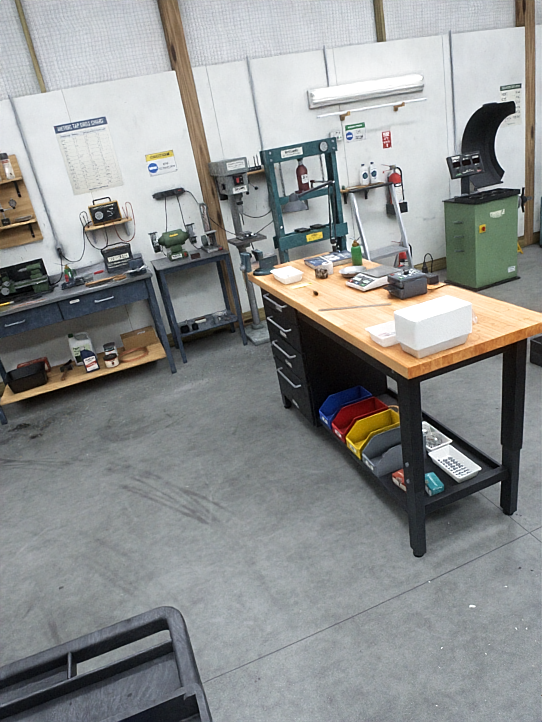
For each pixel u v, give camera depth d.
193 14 4.122
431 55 4.801
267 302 3.052
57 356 4.608
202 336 5.020
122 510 2.722
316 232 4.614
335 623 1.864
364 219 5.168
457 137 5.198
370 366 2.892
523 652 1.622
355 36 4.625
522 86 5.246
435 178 5.278
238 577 2.154
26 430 3.834
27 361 4.532
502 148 5.425
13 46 3.786
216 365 4.330
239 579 2.142
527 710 1.455
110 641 0.997
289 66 4.410
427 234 5.479
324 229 4.630
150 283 4.006
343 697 1.603
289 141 4.642
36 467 3.299
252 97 4.400
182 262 4.204
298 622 1.896
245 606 2.008
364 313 2.108
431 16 4.786
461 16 4.875
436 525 2.219
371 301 2.232
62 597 2.214
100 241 4.394
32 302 3.766
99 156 4.158
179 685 0.902
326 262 2.765
